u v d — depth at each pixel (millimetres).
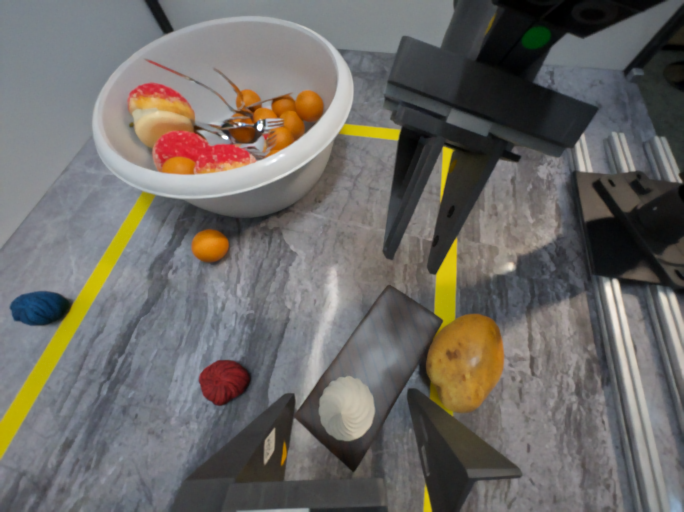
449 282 389
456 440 111
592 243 378
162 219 453
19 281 415
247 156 359
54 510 297
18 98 431
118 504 297
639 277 355
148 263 420
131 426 328
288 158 314
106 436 325
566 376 333
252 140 518
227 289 397
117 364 359
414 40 118
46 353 368
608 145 475
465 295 380
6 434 329
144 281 407
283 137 449
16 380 355
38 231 452
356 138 515
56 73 473
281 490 84
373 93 567
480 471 90
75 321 385
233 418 328
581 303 370
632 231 378
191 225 446
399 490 293
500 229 422
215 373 310
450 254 407
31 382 353
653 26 498
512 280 387
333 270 404
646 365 335
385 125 527
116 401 340
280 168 313
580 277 385
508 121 126
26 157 452
